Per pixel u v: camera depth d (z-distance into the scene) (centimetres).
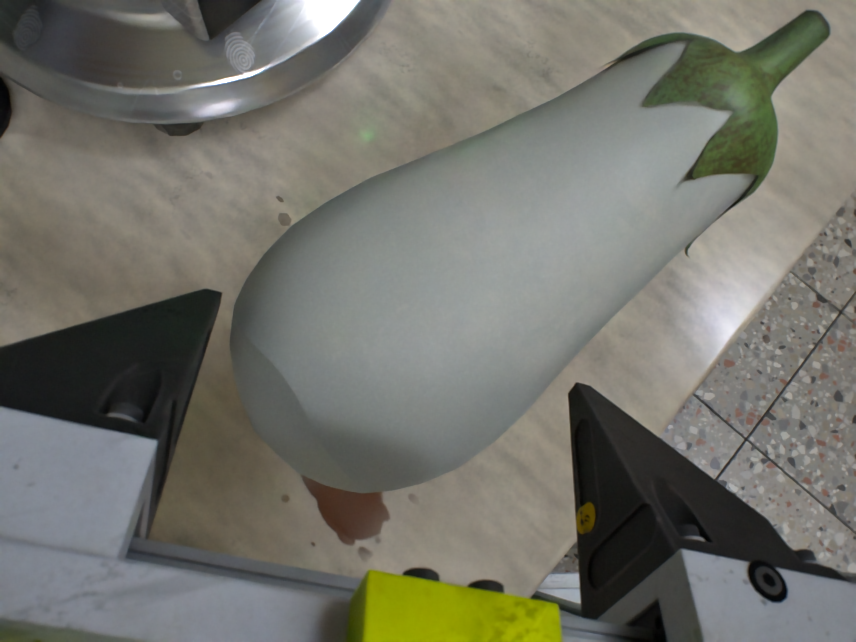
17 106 32.1
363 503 28.0
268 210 31.3
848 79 35.3
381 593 9.5
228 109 29.9
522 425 29.3
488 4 35.2
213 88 29.2
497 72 34.1
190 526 27.4
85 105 29.4
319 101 33.0
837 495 115.3
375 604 9.3
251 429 28.6
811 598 13.3
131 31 28.5
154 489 12.7
